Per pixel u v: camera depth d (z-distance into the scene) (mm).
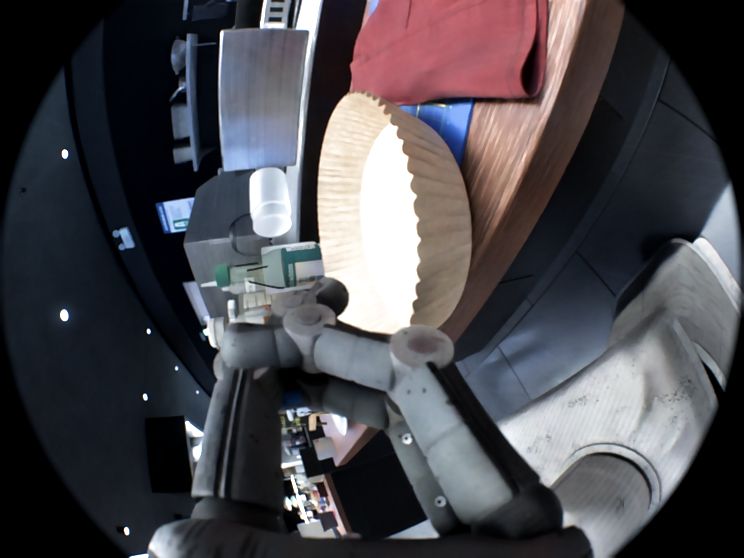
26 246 867
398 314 246
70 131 1240
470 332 1018
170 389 3439
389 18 163
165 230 2549
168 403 3199
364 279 289
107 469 1241
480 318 951
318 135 315
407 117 136
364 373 60
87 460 1037
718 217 293
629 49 285
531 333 1021
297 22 285
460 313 191
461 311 189
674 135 367
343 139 229
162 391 3116
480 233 141
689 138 322
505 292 872
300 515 9847
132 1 821
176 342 3825
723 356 123
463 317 198
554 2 59
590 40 62
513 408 1122
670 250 333
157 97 1603
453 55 120
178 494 2087
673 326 145
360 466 1621
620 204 605
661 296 281
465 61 111
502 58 89
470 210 146
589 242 738
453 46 118
